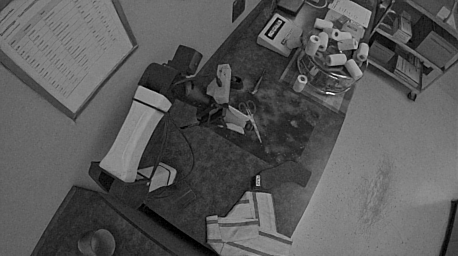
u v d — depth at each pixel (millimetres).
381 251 1300
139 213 811
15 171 349
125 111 633
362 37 1105
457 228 1155
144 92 415
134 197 423
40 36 288
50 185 465
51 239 508
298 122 911
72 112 435
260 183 759
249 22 1111
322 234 1384
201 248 898
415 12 1532
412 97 1754
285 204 785
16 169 351
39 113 361
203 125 576
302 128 901
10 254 382
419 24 1425
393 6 1645
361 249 1321
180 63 477
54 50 327
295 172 824
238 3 903
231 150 869
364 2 1267
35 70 309
